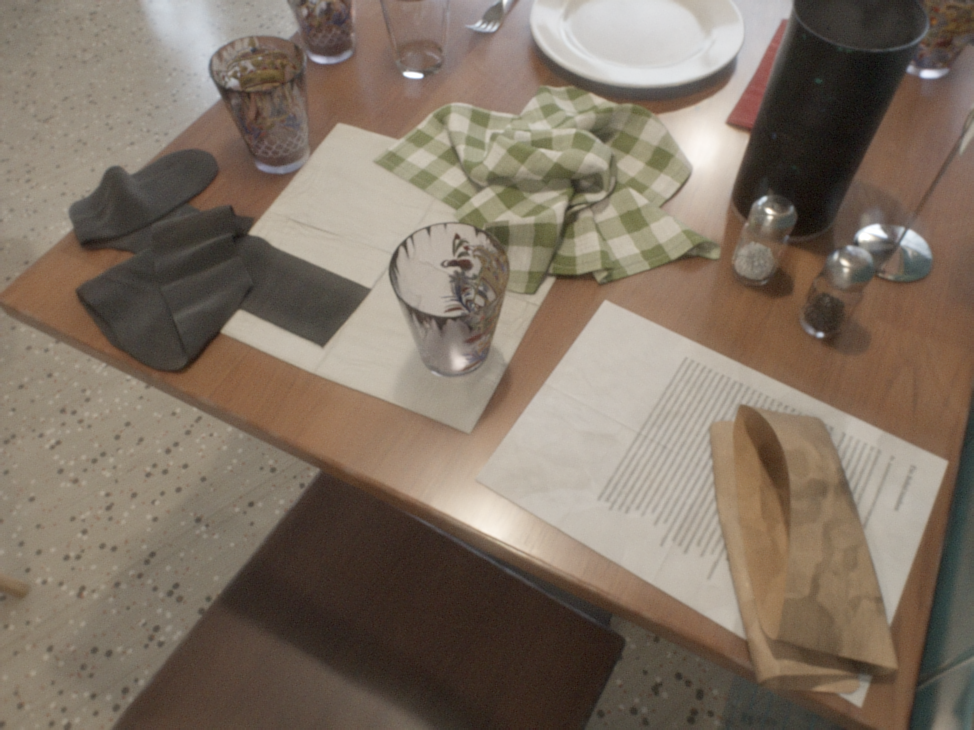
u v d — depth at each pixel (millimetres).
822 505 532
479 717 769
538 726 764
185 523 1382
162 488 1422
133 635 1271
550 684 786
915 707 511
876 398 635
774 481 585
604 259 703
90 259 731
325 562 861
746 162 719
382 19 954
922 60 863
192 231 731
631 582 550
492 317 582
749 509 567
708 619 535
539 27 906
